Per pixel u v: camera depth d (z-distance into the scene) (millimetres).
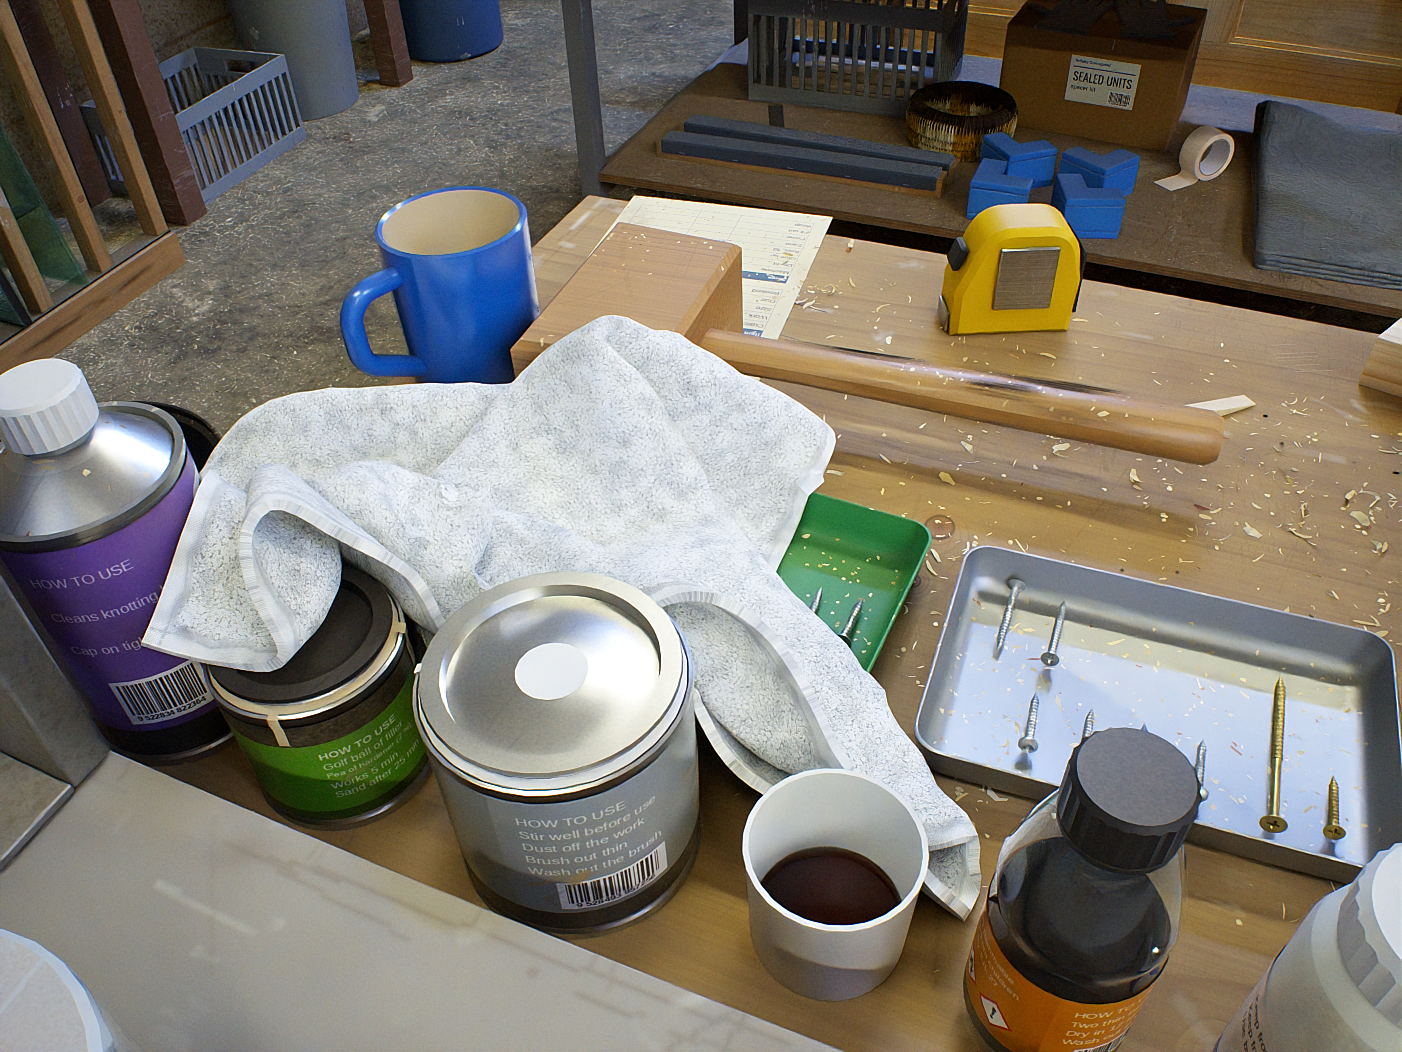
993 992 325
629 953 388
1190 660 474
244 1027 302
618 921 392
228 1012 305
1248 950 378
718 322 619
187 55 2787
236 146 2807
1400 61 2424
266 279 2320
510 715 351
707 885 407
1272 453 576
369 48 3353
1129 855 267
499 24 3274
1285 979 293
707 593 410
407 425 548
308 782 408
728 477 541
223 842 346
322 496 446
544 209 2501
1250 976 371
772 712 413
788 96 2331
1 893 334
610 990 307
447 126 2875
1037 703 454
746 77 2465
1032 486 563
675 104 2364
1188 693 461
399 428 549
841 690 430
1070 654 479
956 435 596
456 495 457
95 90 2113
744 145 2102
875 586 513
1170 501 551
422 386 552
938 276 718
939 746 446
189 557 397
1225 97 2315
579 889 371
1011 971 310
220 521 403
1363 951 261
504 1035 298
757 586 466
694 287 593
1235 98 2310
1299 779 427
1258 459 572
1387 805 404
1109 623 491
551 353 515
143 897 332
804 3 2191
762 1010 371
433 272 570
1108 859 271
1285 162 2017
